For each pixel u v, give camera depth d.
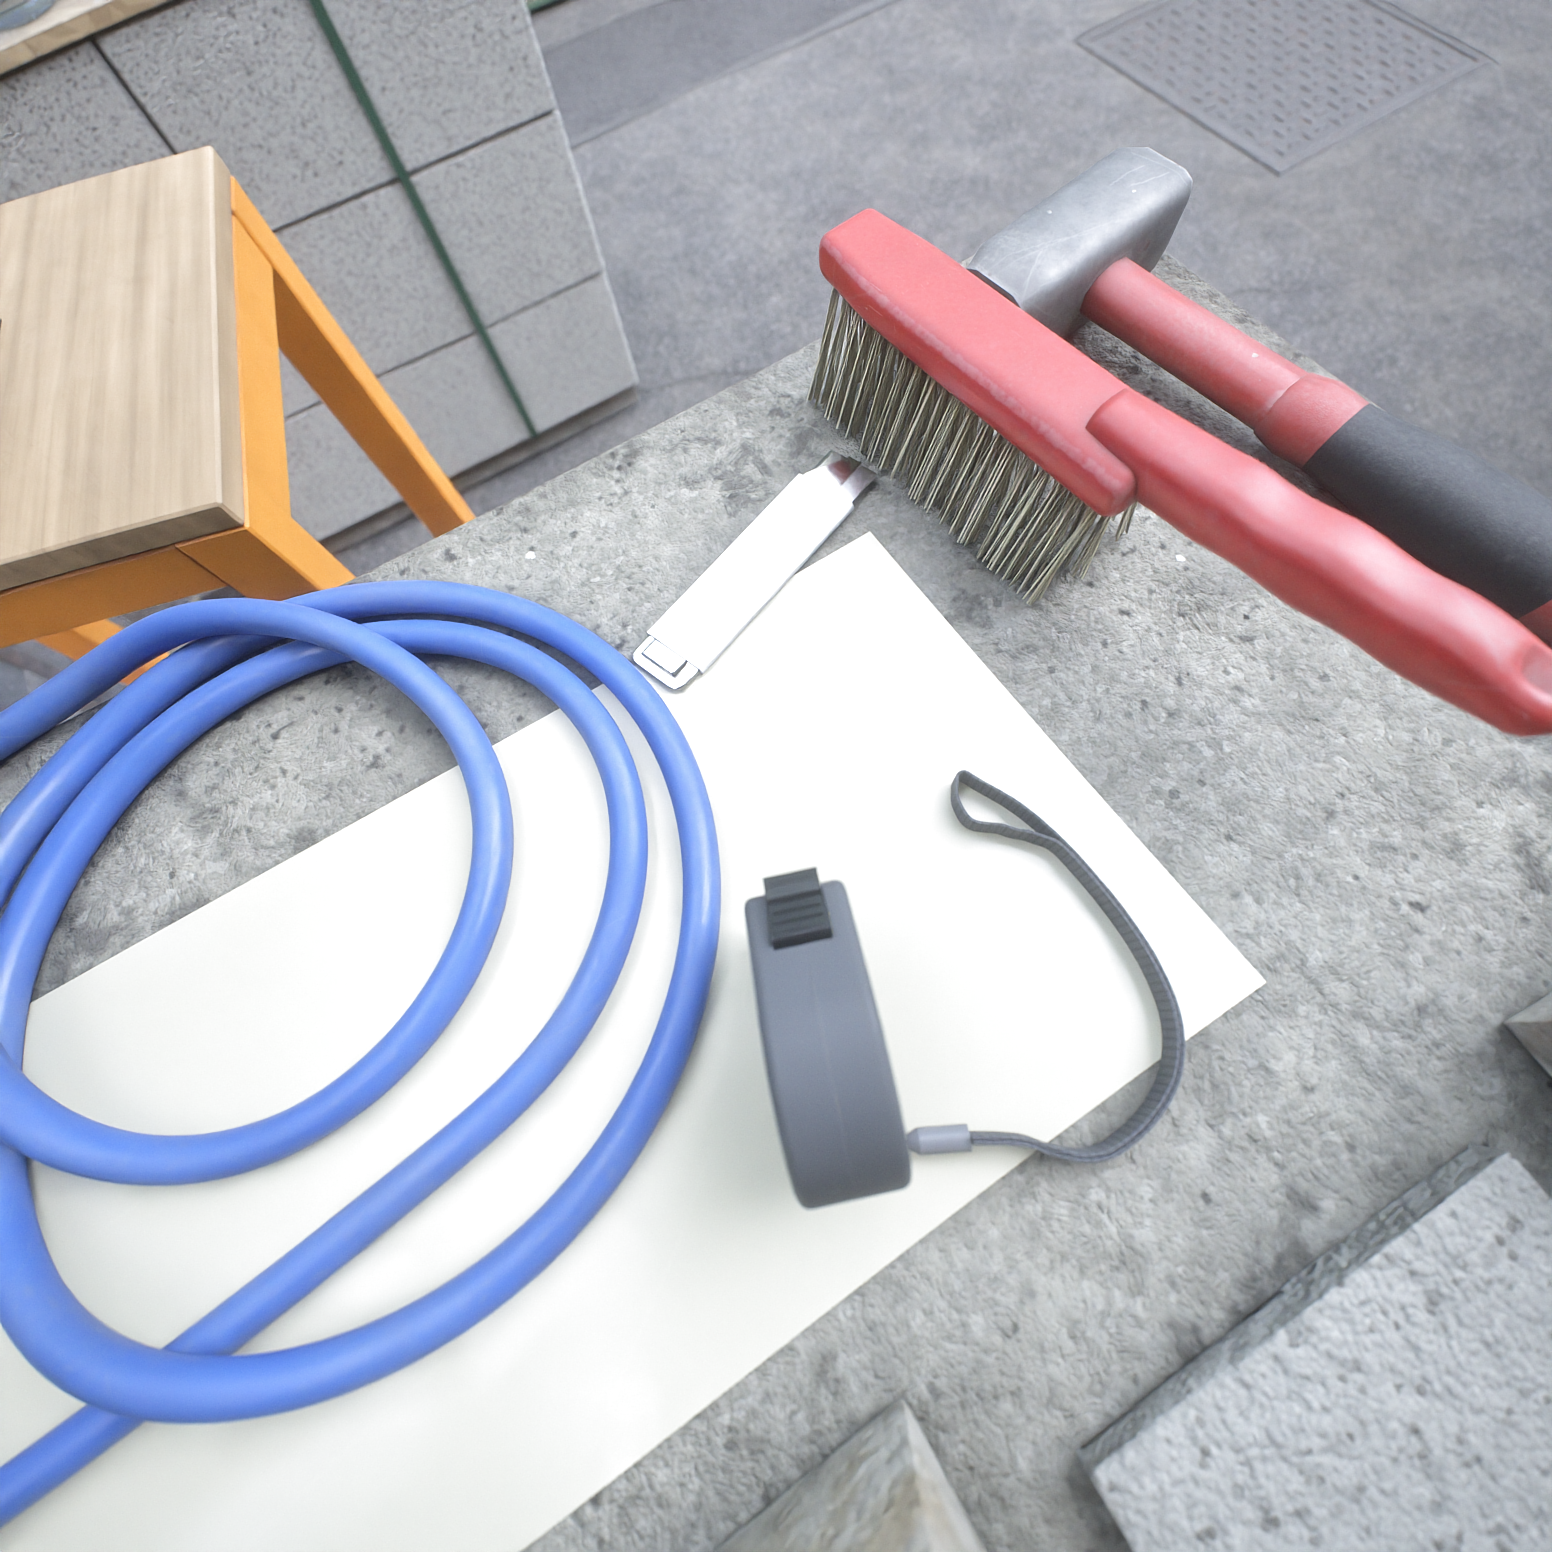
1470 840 0.227
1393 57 1.557
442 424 1.162
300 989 0.233
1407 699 0.245
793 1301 0.193
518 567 0.291
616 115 1.677
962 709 0.253
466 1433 0.188
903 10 1.752
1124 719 0.249
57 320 0.389
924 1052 0.213
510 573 0.290
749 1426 0.186
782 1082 0.150
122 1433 0.185
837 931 0.169
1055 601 0.268
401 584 0.274
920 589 0.274
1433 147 1.446
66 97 0.702
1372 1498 0.163
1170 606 0.264
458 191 0.934
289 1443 0.190
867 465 0.298
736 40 1.753
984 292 0.243
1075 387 0.223
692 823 0.230
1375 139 1.466
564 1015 0.211
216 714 0.265
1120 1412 0.182
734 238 1.497
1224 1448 0.168
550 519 0.299
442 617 0.284
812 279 1.439
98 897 0.250
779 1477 0.182
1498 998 0.210
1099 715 0.250
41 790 0.249
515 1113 0.205
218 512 0.338
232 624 0.258
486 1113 0.203
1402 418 1.215
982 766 0.245
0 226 0.424
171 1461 0.190
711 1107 0.211
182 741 0.263
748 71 1.703
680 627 0.269
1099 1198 0.198
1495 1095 0.201
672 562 0.287
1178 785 0.239
